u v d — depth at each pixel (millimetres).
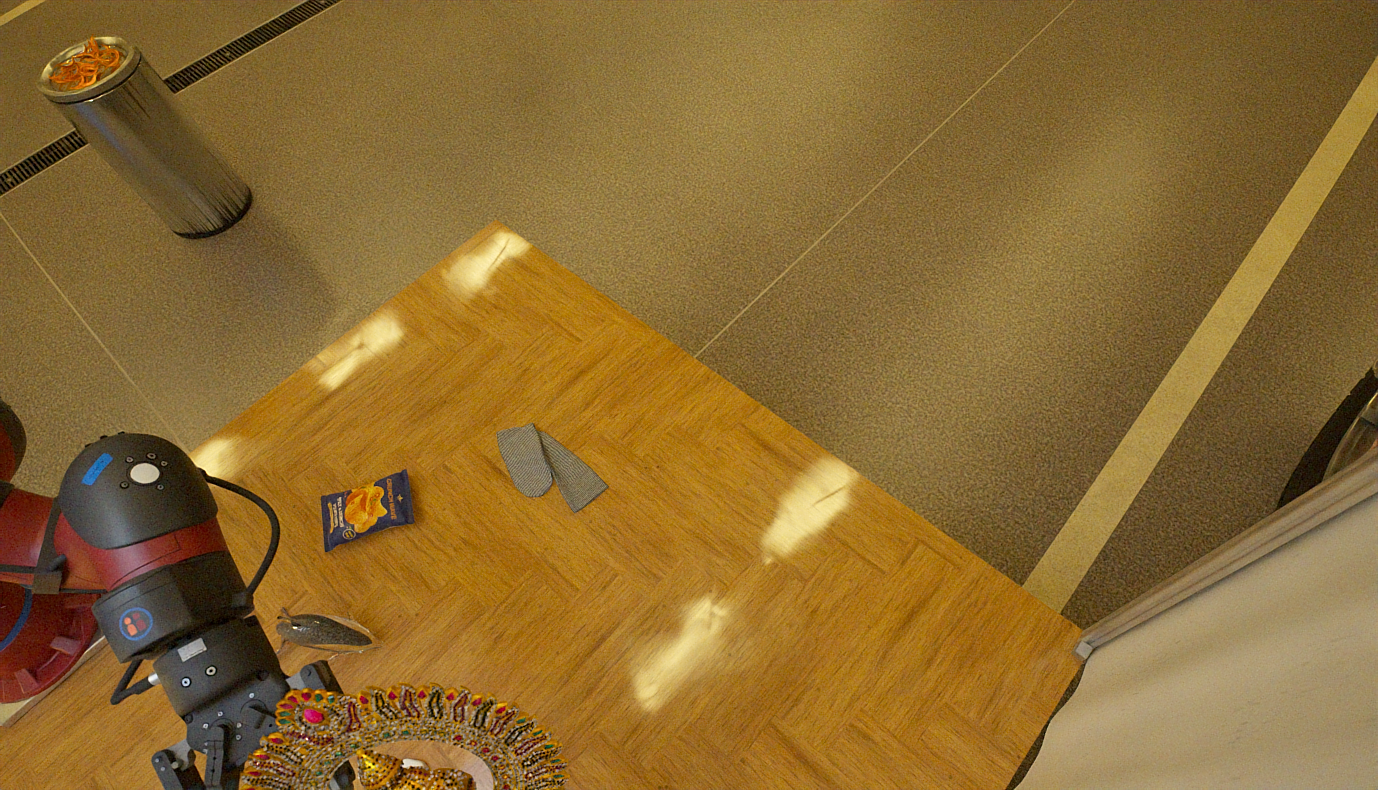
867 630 1019
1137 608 836
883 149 2627
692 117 2773
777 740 954
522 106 2864
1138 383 2077
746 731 961
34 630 1000
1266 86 2701
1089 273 2289
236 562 1122
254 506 1170
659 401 1229
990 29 2960
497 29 3146
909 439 2027
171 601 524
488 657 1028
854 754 940
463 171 2689
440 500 1157
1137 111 2663
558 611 1057
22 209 2731
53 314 2444
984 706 960
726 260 2396
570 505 1131
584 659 1020
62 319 2430
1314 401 2017
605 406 1230
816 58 2919
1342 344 2107
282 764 534
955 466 1977
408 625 1058
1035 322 2205
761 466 1157
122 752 987
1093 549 1839
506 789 599
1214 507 1877
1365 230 2321
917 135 2656
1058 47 2878
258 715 552
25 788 968
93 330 2397
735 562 1080
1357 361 2075
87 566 596
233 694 560
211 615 548
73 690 1034
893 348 2184
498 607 1064
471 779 578
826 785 923
